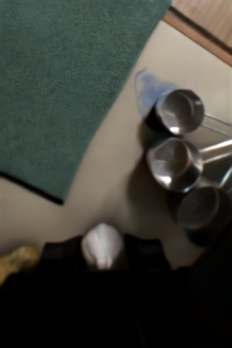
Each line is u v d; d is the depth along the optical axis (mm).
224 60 254
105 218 232
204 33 341
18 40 239
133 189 236
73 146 231
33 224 228
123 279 118
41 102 235
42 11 243
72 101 237
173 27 255
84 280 117
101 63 241
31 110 234
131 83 246
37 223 228
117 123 241
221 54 254
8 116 232
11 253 208
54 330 109
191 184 210
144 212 235
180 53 252
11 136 230
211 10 335
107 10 247
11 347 104
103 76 240
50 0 244
